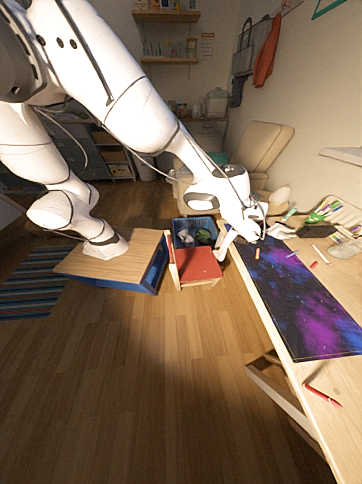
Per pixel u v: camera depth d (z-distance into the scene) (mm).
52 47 159
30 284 970
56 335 755
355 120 612
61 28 149
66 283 979
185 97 1844
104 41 161
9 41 141
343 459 233
